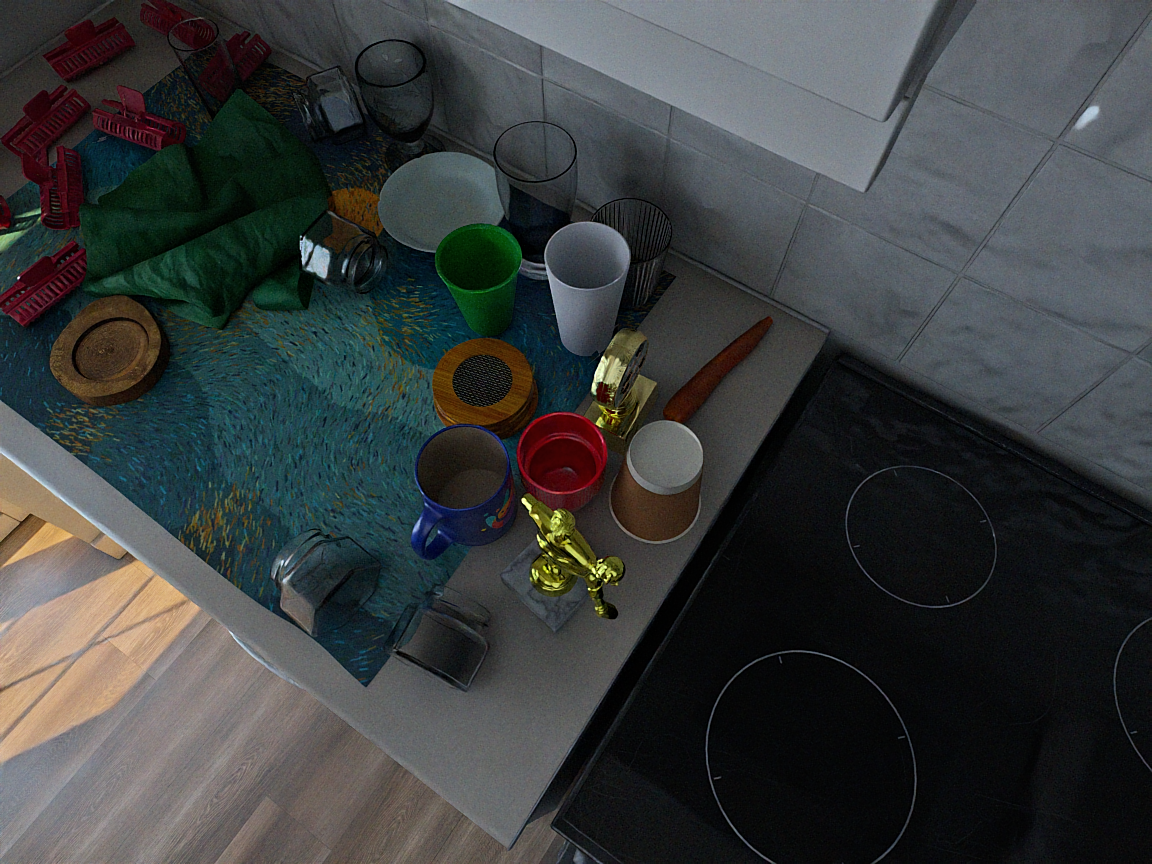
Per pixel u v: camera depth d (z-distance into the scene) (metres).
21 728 1.496
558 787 0.864
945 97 0.553
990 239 0.622
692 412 0.758
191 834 1.416
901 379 0.829
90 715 1.507
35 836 1.414
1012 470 0.767
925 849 0.620
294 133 0.948
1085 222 0.565
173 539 0.719
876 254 0.702
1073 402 0.707
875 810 0.633
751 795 0.637
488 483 0.734
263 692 1.526
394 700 0.656
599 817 0.630
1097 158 0.526
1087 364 0.663
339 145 0.939
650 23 0.292
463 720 0.649
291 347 0.811
